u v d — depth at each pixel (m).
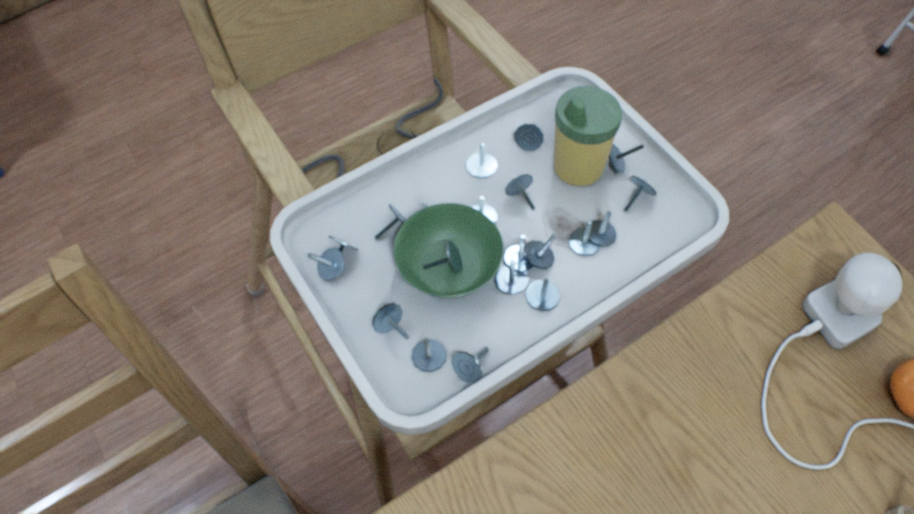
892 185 1.798
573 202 0.842
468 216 0.800
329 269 0.791
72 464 1.468
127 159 1.889
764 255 0.815
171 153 1.895
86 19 2.195
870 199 1.776
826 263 0.808
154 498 1.431
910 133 1.889
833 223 0.836
